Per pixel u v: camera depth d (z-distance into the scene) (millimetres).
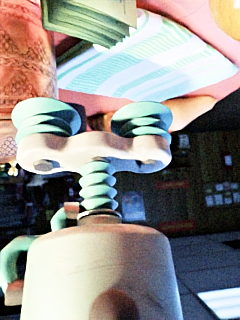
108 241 72
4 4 201
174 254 4165
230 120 5058
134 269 70
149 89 423
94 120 590
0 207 4887
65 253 71
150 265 73
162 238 83
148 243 76
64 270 69
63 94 440
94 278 66
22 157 106
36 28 215
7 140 195
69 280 67
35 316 68
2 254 88
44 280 71
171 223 5290
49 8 173
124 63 319
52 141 106
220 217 5409
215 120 4926
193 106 499
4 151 202
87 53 268
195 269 3423
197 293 2710
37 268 75
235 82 458
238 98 3563
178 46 288
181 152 5026
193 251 4232
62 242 73
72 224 5132
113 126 129
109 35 199
